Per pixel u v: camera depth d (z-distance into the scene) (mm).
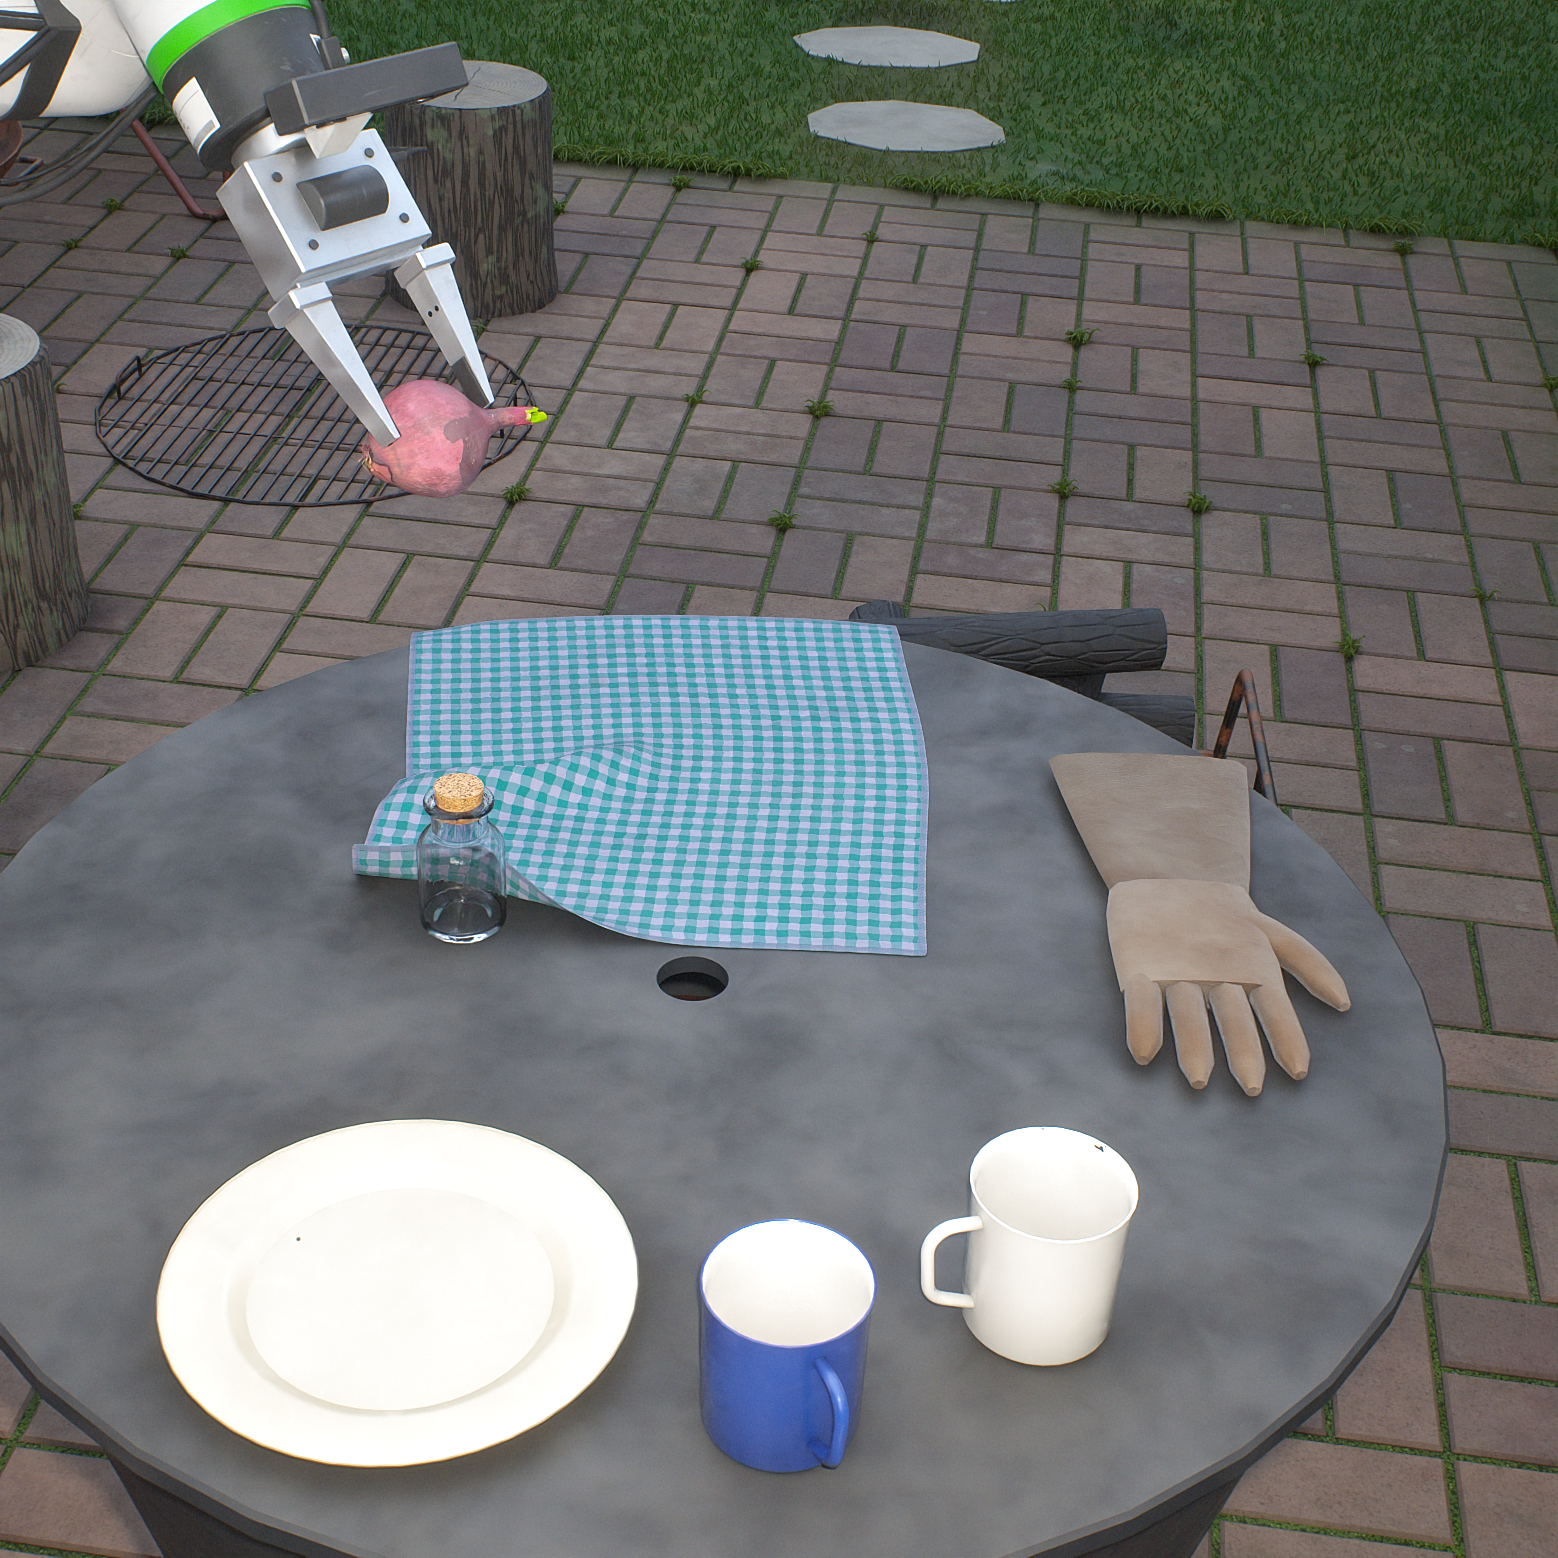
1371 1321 1216
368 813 1562
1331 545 3855
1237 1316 1214
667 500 3874
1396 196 5326
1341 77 6091
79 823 1538
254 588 3567
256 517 3759
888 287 4707
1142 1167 1306
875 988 1430
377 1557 1067
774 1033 1389
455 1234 1232
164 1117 1305
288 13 1367
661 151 5267
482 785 1416
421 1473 1107
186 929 1448
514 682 1709
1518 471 4120
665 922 1474
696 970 1454
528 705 1683
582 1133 1309
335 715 1663
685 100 5687
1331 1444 2257
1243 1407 1163
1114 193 5258
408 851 1467
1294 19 6540
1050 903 1511
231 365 4247
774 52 6016
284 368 4246
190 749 1618
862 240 4939
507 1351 1166
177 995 1395
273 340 4339
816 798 1599
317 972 1419
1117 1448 1138
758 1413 1092
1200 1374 1180
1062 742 1675
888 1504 1103
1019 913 1501
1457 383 4431
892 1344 1188
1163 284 4787
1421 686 3471
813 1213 1264
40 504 3289
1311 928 1501
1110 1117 1340
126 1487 1316
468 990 1411
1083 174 5358
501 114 4292
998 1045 1389
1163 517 3903
